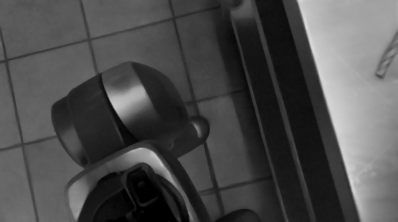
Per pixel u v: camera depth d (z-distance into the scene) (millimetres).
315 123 805
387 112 426
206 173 1251
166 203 431
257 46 1141
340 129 426
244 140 1256
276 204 1232
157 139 608
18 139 1290
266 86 1128
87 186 498
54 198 1265
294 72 817
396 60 431
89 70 1302
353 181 420
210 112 1269
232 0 1109
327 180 792
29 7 1332
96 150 547
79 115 564
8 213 1267
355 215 422
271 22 830
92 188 498
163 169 496
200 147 1260
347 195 431
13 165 1282
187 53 1293
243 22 1150
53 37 1318
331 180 792
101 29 1313
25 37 1322
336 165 442
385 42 433
